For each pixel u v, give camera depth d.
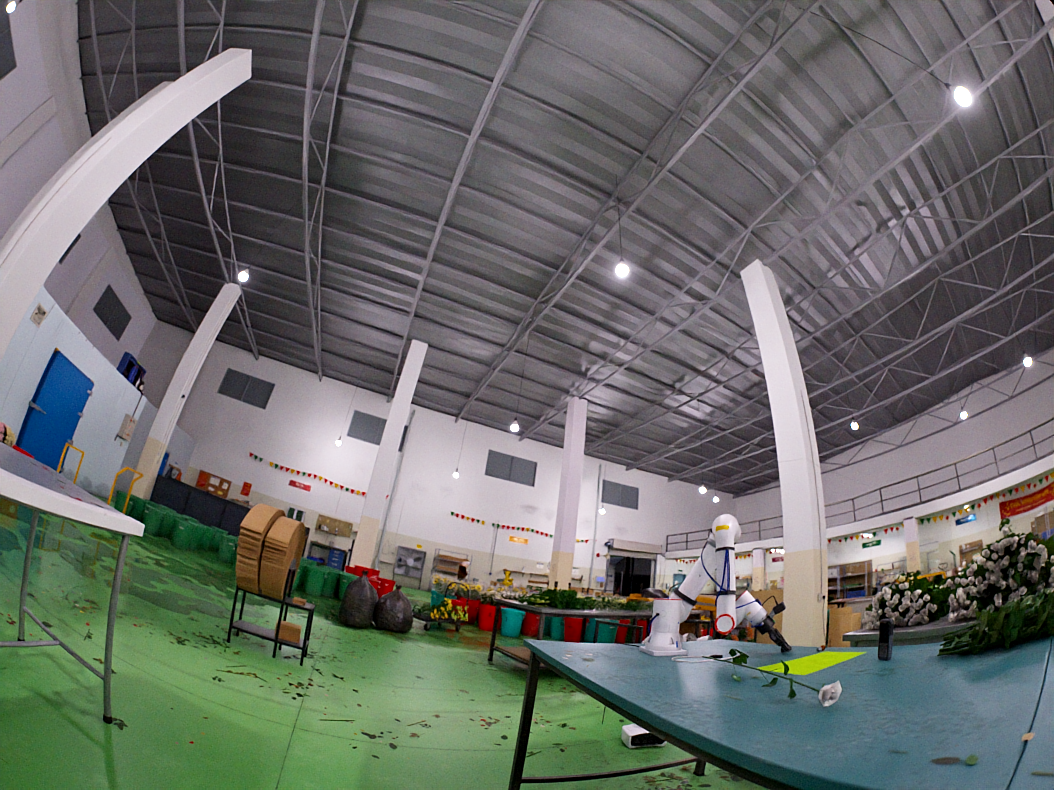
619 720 2.156
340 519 13.161
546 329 11.267
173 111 2.865
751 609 1.199
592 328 10.973
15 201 2.788
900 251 6.324
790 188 6.013
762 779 0.305
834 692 0.435
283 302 11.111
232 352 13.415
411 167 7.065
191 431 11.659
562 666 1.015
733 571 1.254
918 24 1.745
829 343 9.756
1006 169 2.588
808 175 5.738
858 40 2.831
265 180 7.169
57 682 0.432
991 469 7.650
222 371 12.982
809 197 6.149
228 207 7.765
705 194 6.820
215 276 10.028
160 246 8.701
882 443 13.677
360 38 4.560
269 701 1.399
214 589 3.288
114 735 0.455
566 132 6.205
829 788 0.190
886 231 6.057
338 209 8.069
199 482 11.202
